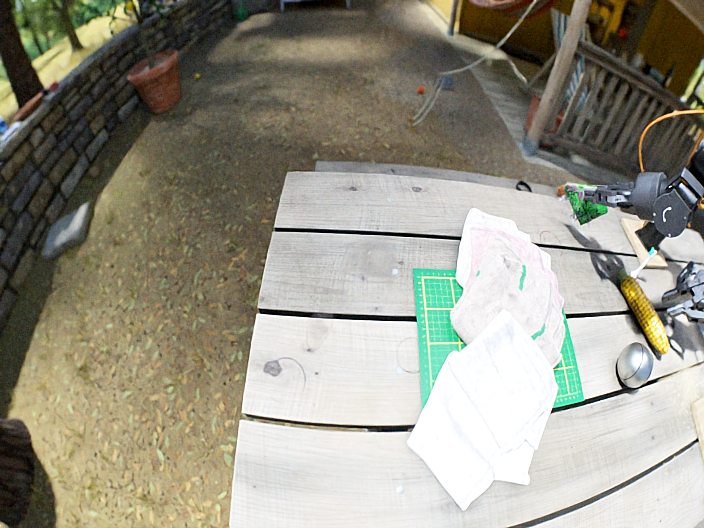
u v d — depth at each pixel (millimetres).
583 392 344
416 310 426
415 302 435
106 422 916
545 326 341
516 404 324
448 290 443
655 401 311
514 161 1853
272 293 443
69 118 1572
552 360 345
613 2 4119
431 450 311
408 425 348
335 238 499
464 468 293
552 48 3386
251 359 388
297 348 399
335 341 405
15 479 594
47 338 1074
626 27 3940
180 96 2367
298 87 2340
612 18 4348
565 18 1764
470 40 3525
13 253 1158
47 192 1439
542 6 1551
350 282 455
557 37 1804
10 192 1100
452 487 289
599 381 350
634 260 484
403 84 2403
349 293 445
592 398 349
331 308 432
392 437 336
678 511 195
